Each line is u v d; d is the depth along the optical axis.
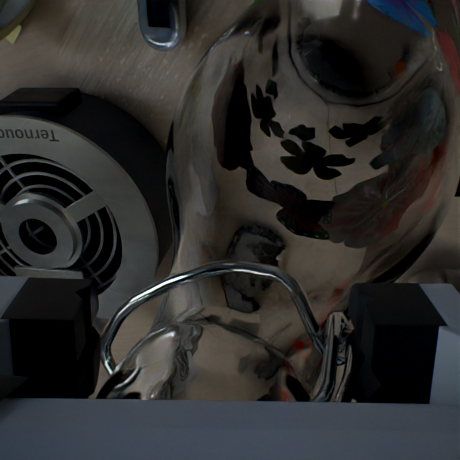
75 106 0.374
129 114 0.392
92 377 0.103
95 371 0.105
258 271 0.109
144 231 0.364
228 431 0.051
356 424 0.052
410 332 0.089
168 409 0.054
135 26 0.372
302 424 0.052
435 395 0.091
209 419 0.053
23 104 0.363
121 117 0.385
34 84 0.407
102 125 0.368
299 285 0.107
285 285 0.108
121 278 0.384
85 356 0.101
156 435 0.050
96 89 0.397
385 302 0.096
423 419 0.053
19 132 0.353
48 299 0.094
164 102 0.390
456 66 0.205
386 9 0.186
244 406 0.055
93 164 0.351
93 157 0.349
